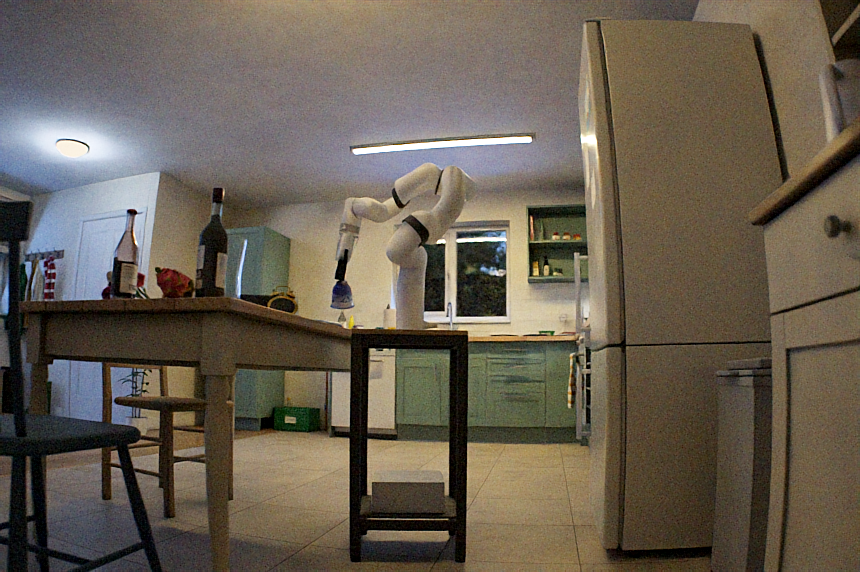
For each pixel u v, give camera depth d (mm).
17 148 3777
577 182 5030
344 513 2145
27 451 761
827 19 886
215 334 1167
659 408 1566
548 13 2523
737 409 1173
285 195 5477
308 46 2834
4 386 4492
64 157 4087
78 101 3166
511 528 1956
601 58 1750
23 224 748
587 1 2397
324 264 5615
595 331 1963
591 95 1745
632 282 1632
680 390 1560
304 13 2523
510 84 3279
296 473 2975
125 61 2776
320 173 4871
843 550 568
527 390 4480
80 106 3240
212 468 1133
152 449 3400
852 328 580
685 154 1647
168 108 3441
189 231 5116
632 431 1574
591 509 1984
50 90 2961
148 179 4640
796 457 747
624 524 1539
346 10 2519
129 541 1508
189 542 1593
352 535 1564
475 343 4617
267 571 1418
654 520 1522
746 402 1101
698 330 1572
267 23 2584
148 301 1171
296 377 5514
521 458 3690
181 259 4992
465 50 2906
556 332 5057
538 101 3489
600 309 1773
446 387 4615
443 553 1666
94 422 1104
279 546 1658
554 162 4559
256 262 5123
